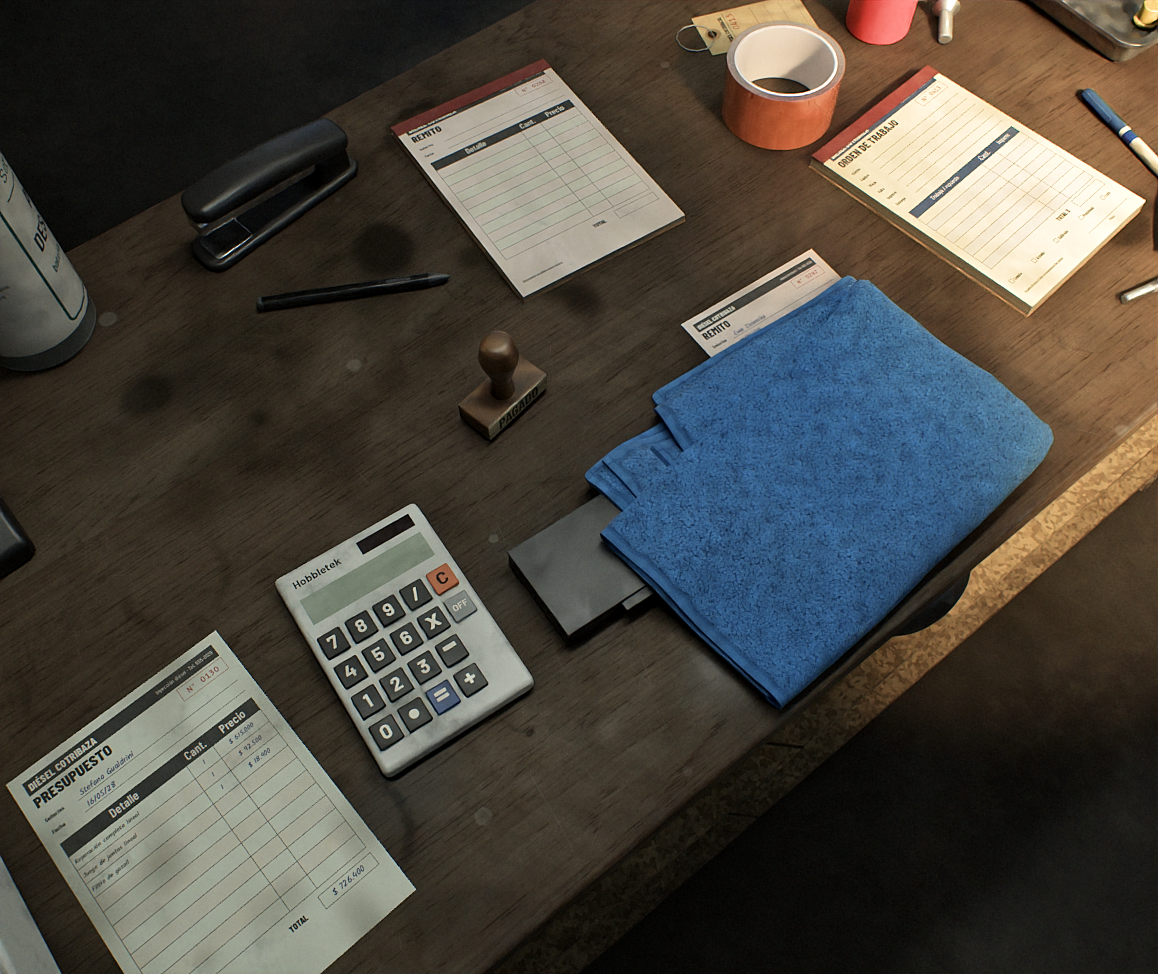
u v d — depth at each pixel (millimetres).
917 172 856
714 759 652
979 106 889
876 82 921
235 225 846
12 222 695
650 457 724
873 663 1191
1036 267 809
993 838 1546
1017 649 1678
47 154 2212
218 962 603
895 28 927
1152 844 1538
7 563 709
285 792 646
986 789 1578
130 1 2430
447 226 854
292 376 789
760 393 732
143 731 665
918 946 1480
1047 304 808
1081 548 1757
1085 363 782
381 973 599
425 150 883
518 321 809
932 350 741
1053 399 768
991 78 921
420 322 810
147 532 731
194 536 729
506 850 629
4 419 775
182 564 719
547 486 742
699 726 662
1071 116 898
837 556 680
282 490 744
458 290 823
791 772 1475
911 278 821
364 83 2294
